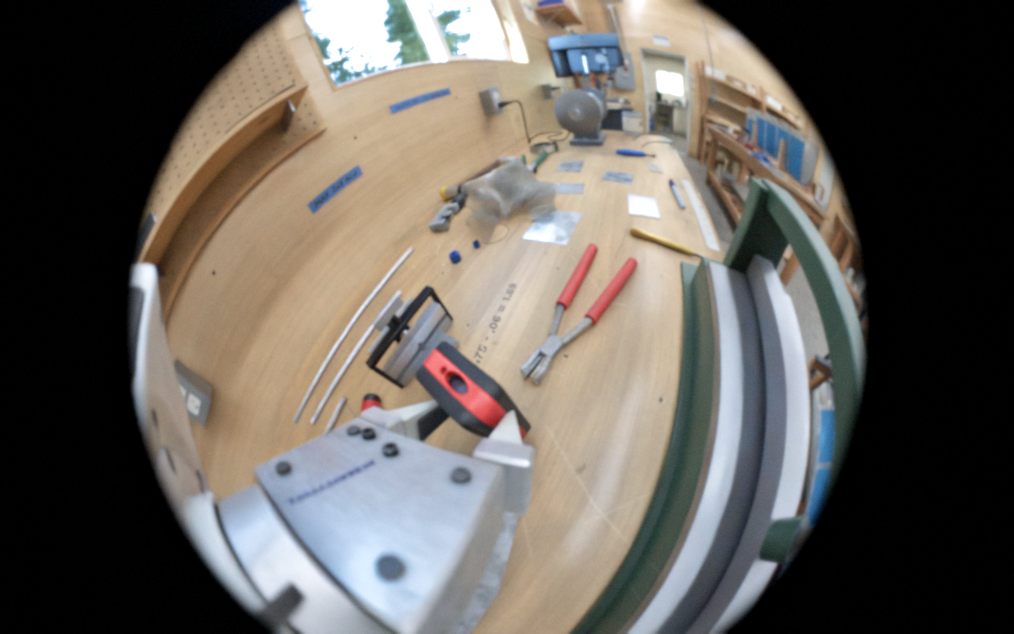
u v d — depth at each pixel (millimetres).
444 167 573
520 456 71
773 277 89
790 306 89
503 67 574
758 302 103
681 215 291
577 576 102
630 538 108
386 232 490
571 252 304
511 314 270
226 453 172
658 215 302
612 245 290
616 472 146
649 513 111
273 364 305
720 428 87
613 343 212
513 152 720
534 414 197
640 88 1928
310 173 276
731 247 138
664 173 393
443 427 213
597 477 149
